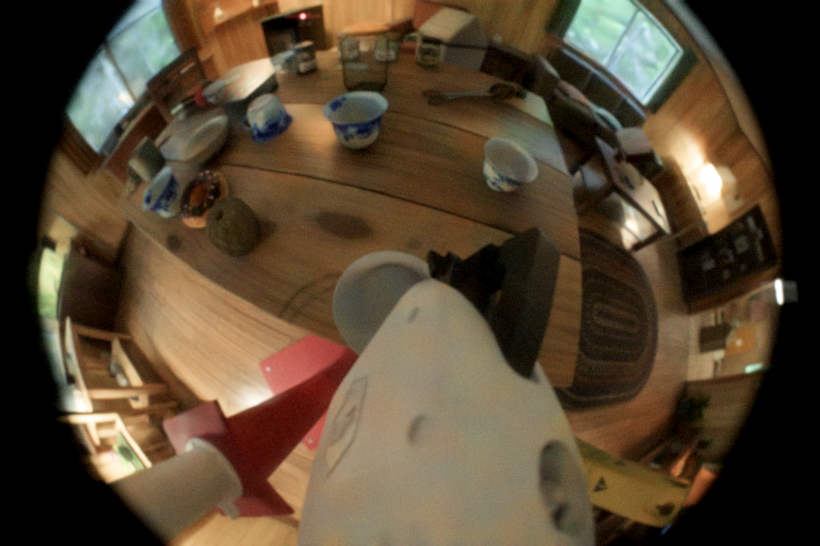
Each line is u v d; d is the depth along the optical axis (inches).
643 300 43.35
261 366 30.05
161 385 20.83
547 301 2.05
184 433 5.30
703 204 37.13
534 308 1.97
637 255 49.62
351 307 5.94
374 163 10.86
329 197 9.90
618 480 5.94
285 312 7.92
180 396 23.17
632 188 35.08
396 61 16.56
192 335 29.24
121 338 17.95
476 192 10.88
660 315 42.72
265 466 7.79
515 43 53.56
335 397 3.55
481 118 13.60
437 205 10.31
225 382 27.72
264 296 8.01
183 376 25.32
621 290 43.29
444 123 12.77
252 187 9.76
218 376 27.78
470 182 11.07
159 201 6.62
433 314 2.00
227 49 40.91
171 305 30.06
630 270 46.38
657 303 44.29
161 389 20.08
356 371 3.04
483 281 3.37
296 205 9.60
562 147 61.49
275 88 13.28
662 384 33.06
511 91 13.91
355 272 5.47
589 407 31.75
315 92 13.38
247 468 5.79
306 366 31.42
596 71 41.85
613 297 42.20
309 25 46.79
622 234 51.31
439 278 3.91
